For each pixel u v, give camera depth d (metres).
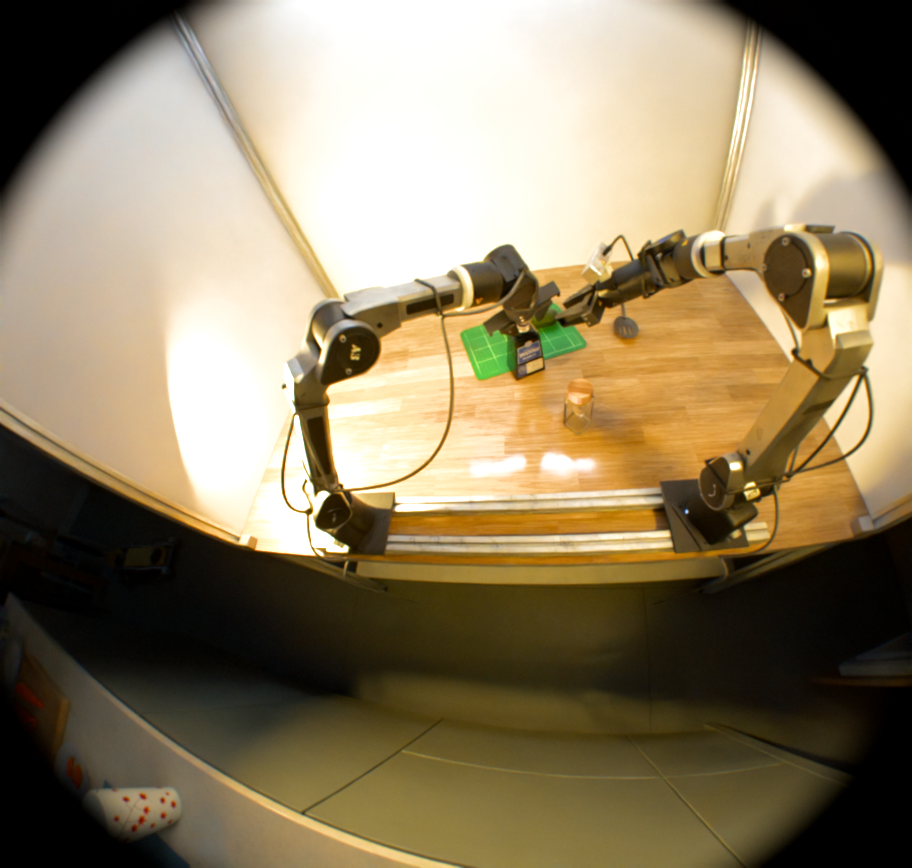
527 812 0.395
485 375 0.800
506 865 0.262
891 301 0.313
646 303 0.814
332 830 0.287
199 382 0.631
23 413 0.303
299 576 1.480
